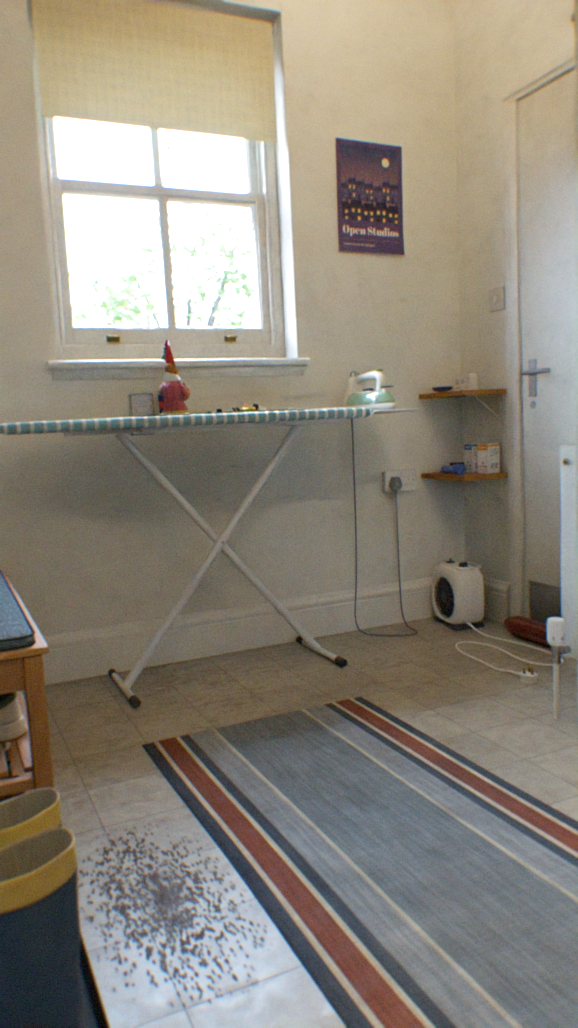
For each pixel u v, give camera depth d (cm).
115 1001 117.3
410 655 281.0
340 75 295.8
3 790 142.4
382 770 189.2
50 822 105.4
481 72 302.1
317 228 297.4
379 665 271.3
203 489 287.6
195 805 176.2
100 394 268.9
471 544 335.5
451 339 327.6
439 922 131.4
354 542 316.6
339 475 310.9
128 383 272.6
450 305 325.8
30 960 92.4
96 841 163.6
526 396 296.3
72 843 95.5
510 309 297.4
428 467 328.4
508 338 299.9
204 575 290.7
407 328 318.1
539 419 291.2
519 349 296.8
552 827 159.5
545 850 151.3
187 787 185.4
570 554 212.6
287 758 198.6
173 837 163.6
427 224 317.7
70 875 94.7
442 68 314.2
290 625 305.2
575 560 211.1
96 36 261.7
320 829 163.2
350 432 311.3
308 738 210.6
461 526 338.3
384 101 304.6
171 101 274.1
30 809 111.3
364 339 310.2
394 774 186.7
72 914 95.4
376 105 303.3
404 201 312.3
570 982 116.0
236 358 300.0
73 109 260.8
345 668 269.9
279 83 290.6
